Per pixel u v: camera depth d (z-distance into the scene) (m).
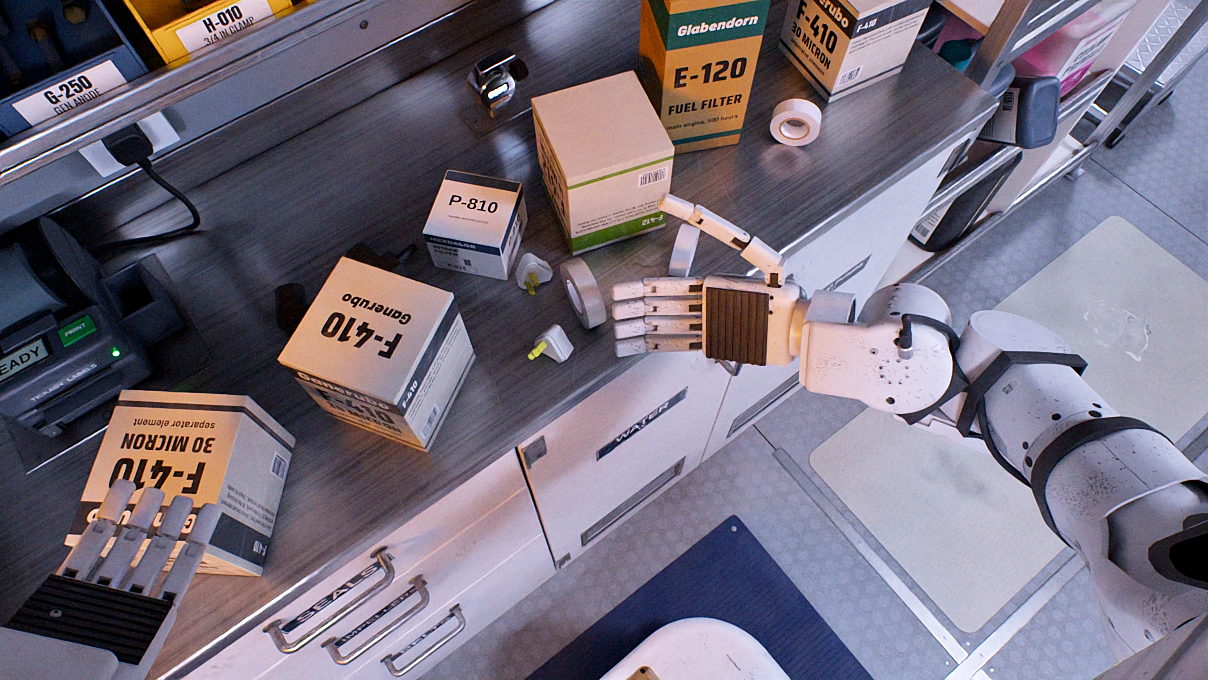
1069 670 1.465
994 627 1.502
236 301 0.822
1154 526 0.449
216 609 0.678
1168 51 1.641
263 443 0.681
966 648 1.485
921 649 1.485
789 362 0.687
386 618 0.977
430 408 0.707
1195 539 0.146
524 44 0.992
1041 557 1.559
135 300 0.809
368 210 0.874
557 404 0.763
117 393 0.763
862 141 0.910
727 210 0.867
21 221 0.791
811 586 1.542
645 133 0.746
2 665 0.349
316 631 0.738
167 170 0.853
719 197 0.875
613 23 1.007
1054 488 0.503
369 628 0.963
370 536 0.707
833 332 0.607
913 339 0.582
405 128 0.930
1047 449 0.517
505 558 1.134
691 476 1.649
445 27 0.945
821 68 0.919
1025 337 0.600
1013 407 0.558
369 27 0.877
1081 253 1.891
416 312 0.659
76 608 0.449
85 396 0.725
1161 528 0.446
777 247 0.843
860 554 1.569
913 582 1.542
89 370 0.717
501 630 1.512
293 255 0.848
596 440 0.970
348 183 0.892
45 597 0.446
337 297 0.667
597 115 0.757
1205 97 2.118
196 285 0.832
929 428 0.629
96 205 0.831
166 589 0.503
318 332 0.652
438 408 0.727
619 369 0.789
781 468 1.654
